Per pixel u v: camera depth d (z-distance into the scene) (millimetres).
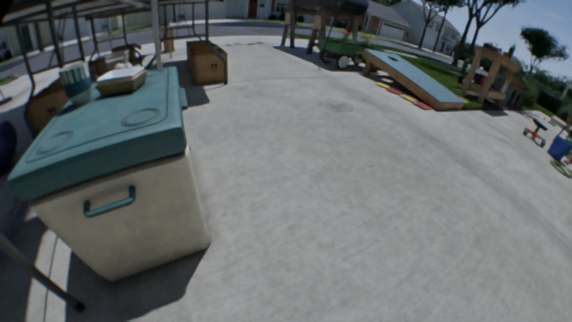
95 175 265
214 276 508
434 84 2325
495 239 805
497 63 2508
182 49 2785
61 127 262
